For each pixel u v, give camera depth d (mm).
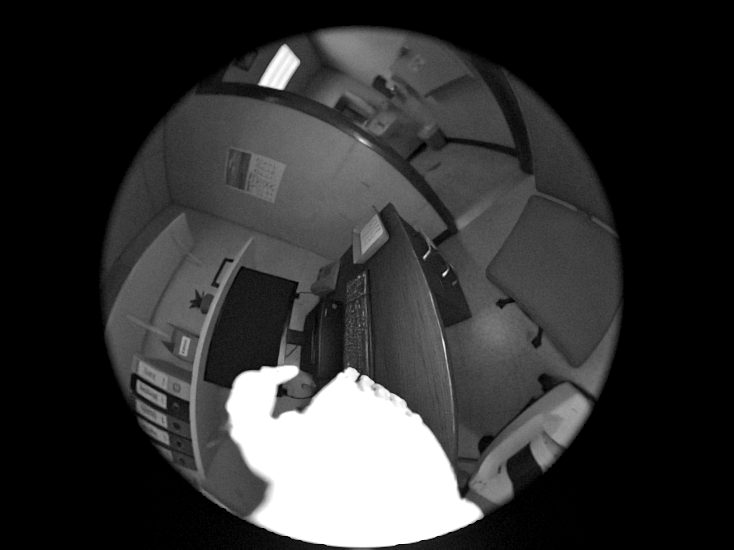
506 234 535
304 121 298
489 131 352
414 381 201
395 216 422
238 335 333
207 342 258
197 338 226
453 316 555
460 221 870
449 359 176
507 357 396
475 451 224
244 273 443
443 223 845
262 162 424
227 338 303
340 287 634
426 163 1404
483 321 589
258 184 527
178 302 300
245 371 290
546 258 158
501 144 370
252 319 391
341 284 635
